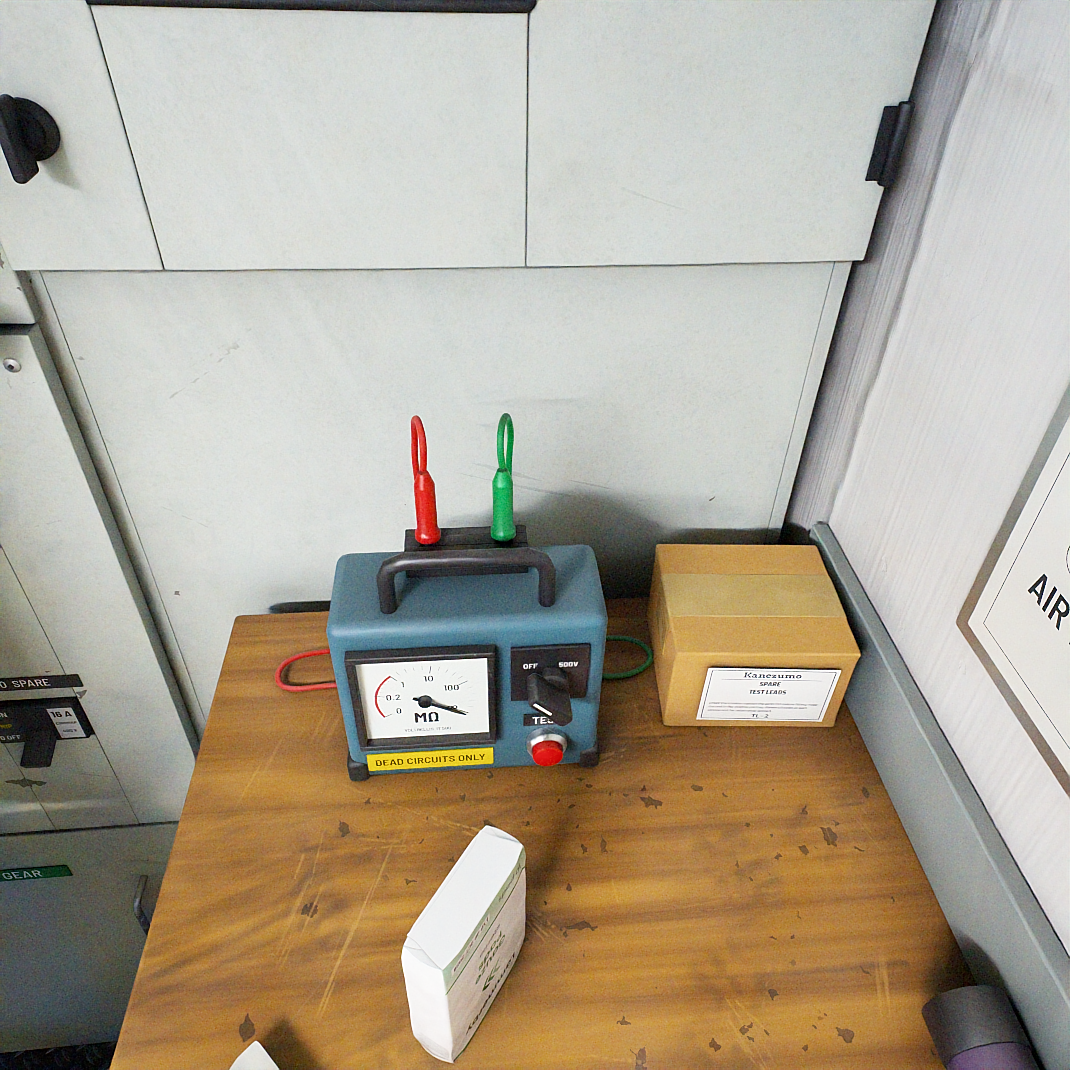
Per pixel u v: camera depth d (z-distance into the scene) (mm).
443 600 490
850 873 517
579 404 617
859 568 616
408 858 518
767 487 681
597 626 485
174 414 596
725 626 569
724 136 488
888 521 571
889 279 559
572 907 497
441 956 372
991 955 454
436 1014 397
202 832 529
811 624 572
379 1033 444
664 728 596
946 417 498
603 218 511
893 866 521
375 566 511
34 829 855
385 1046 440
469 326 572
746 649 553
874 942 485
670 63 462
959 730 498
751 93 475
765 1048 443
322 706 605
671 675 567
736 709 581
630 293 566
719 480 672
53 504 612
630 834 533
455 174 489
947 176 490
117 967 1040
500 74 458
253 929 484
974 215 466
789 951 480
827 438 662
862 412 602
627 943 481
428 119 469
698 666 559
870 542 597
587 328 580
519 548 466
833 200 516
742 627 568
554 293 562
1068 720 395
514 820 539
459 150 481
